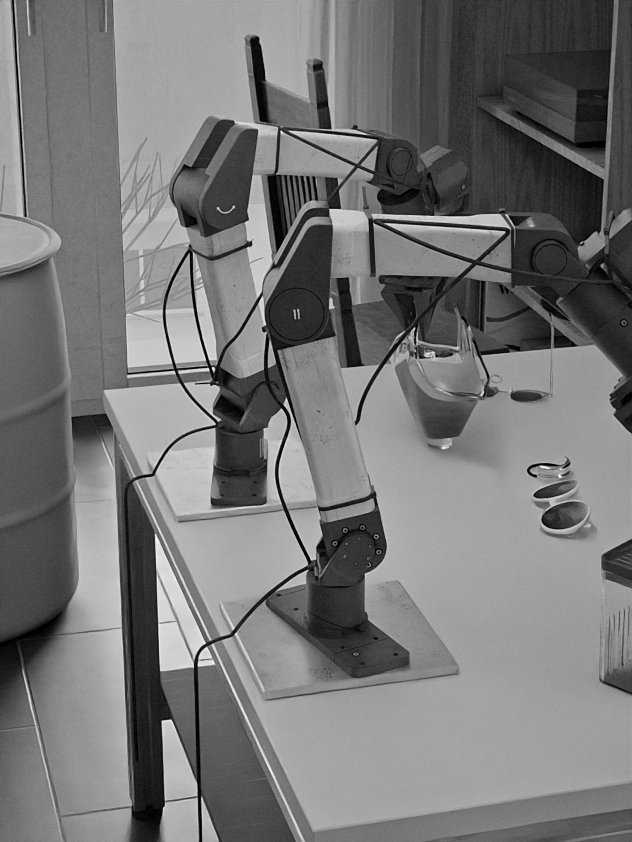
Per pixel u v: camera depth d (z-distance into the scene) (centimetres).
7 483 332.4
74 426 450.8
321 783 171.0
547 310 394.9
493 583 210.1
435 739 178.3
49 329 333.5
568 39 427.2
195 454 243.6
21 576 340.2
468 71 439.8
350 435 186.2
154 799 289.7
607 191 357.5
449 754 175.7
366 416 259.7
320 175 227.0
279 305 178.6
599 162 364.0
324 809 167.0
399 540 221.0
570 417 259.2
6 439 329.5
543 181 438.1
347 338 362.9
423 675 189.2
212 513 226.6
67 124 429.9
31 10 411.3
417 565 214.5
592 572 212.7
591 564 214.7
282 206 378.4
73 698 326.8
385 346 376.4
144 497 248.7
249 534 222.7
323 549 196.6
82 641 346.8
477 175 433.3
